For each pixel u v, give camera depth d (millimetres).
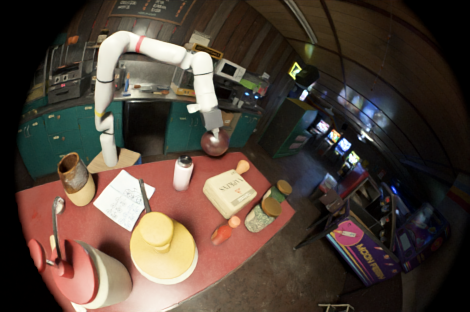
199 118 1652
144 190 180
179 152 1929
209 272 307
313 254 1566
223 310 679
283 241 1573
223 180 518
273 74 2545
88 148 745
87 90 548
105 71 167
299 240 1690
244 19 1188
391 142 2486
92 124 665
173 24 805
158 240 102
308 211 2336
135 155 675
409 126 1047
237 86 2088
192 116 1556
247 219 487
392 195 700
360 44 685
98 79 171
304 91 6092
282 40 1838
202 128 1816
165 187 455
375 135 3588
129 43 164
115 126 908
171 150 1719
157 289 194
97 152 872
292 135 2963
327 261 1533
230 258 372
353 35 627
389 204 786
